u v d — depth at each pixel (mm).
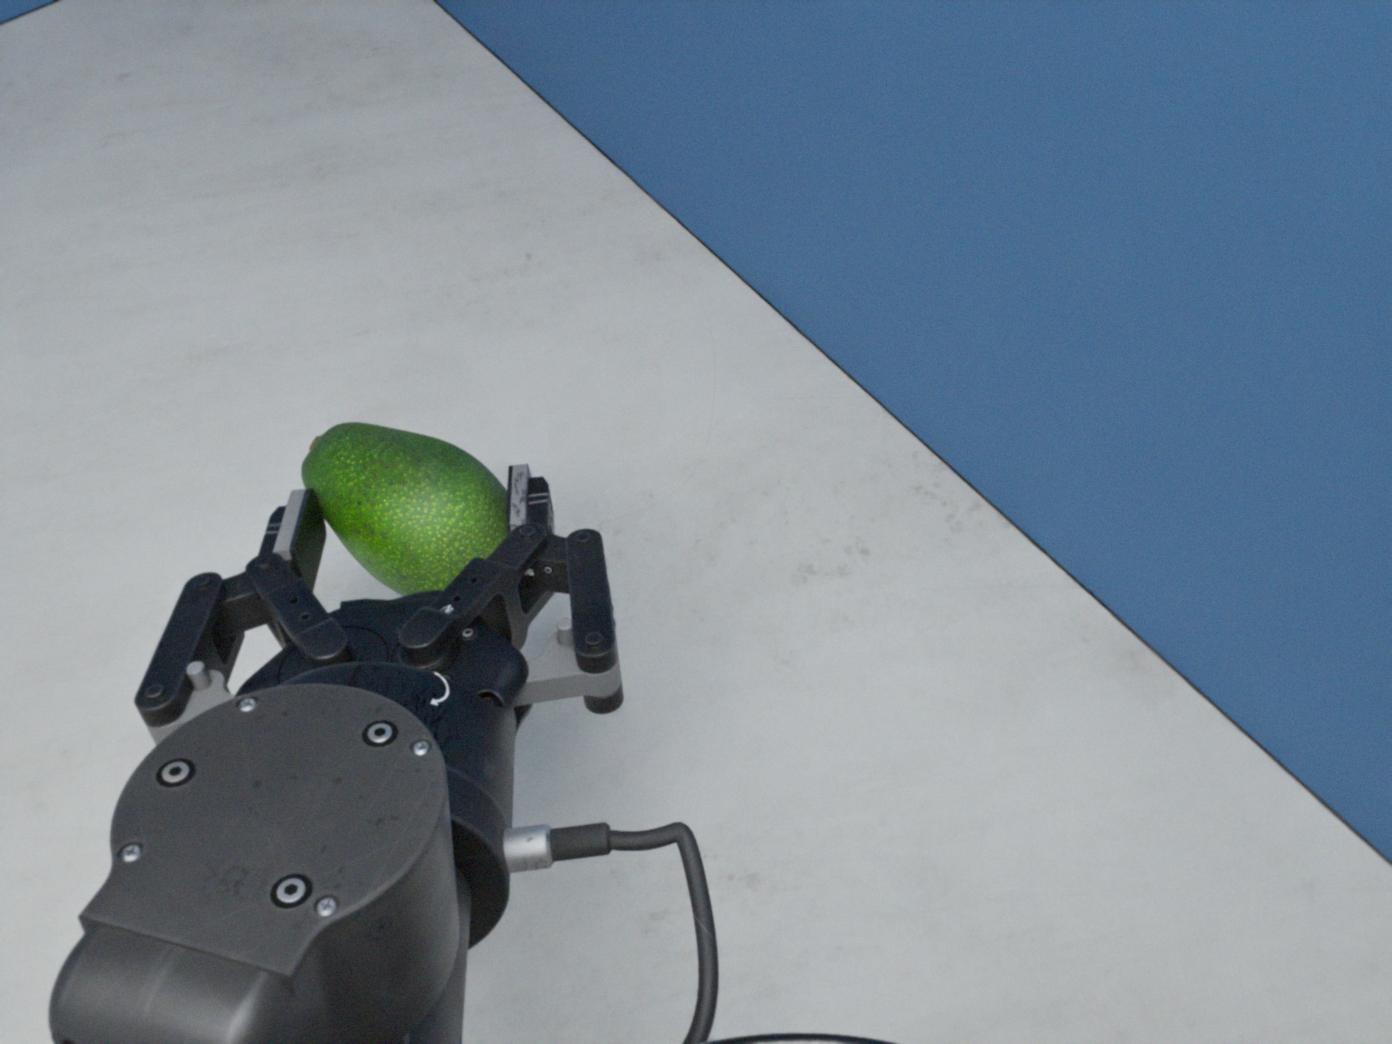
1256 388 397
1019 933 466
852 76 479
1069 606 541
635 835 302
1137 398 447
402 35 772
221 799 216
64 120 735
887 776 501
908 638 534
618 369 621
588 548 378
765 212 593
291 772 222
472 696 317
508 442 597
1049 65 392
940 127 453
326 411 610
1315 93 322
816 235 566
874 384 600
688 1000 455
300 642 342
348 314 645
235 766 222
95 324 645
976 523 566
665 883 479
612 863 484
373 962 212
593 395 612
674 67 588
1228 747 504
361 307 648
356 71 754
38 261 671
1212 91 348
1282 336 376
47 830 496
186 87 749
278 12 788
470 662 343
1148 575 502
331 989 208
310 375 623
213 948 193
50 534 574
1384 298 340
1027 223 443
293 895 201
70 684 532
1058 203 424
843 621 540
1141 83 367
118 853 206
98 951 192
